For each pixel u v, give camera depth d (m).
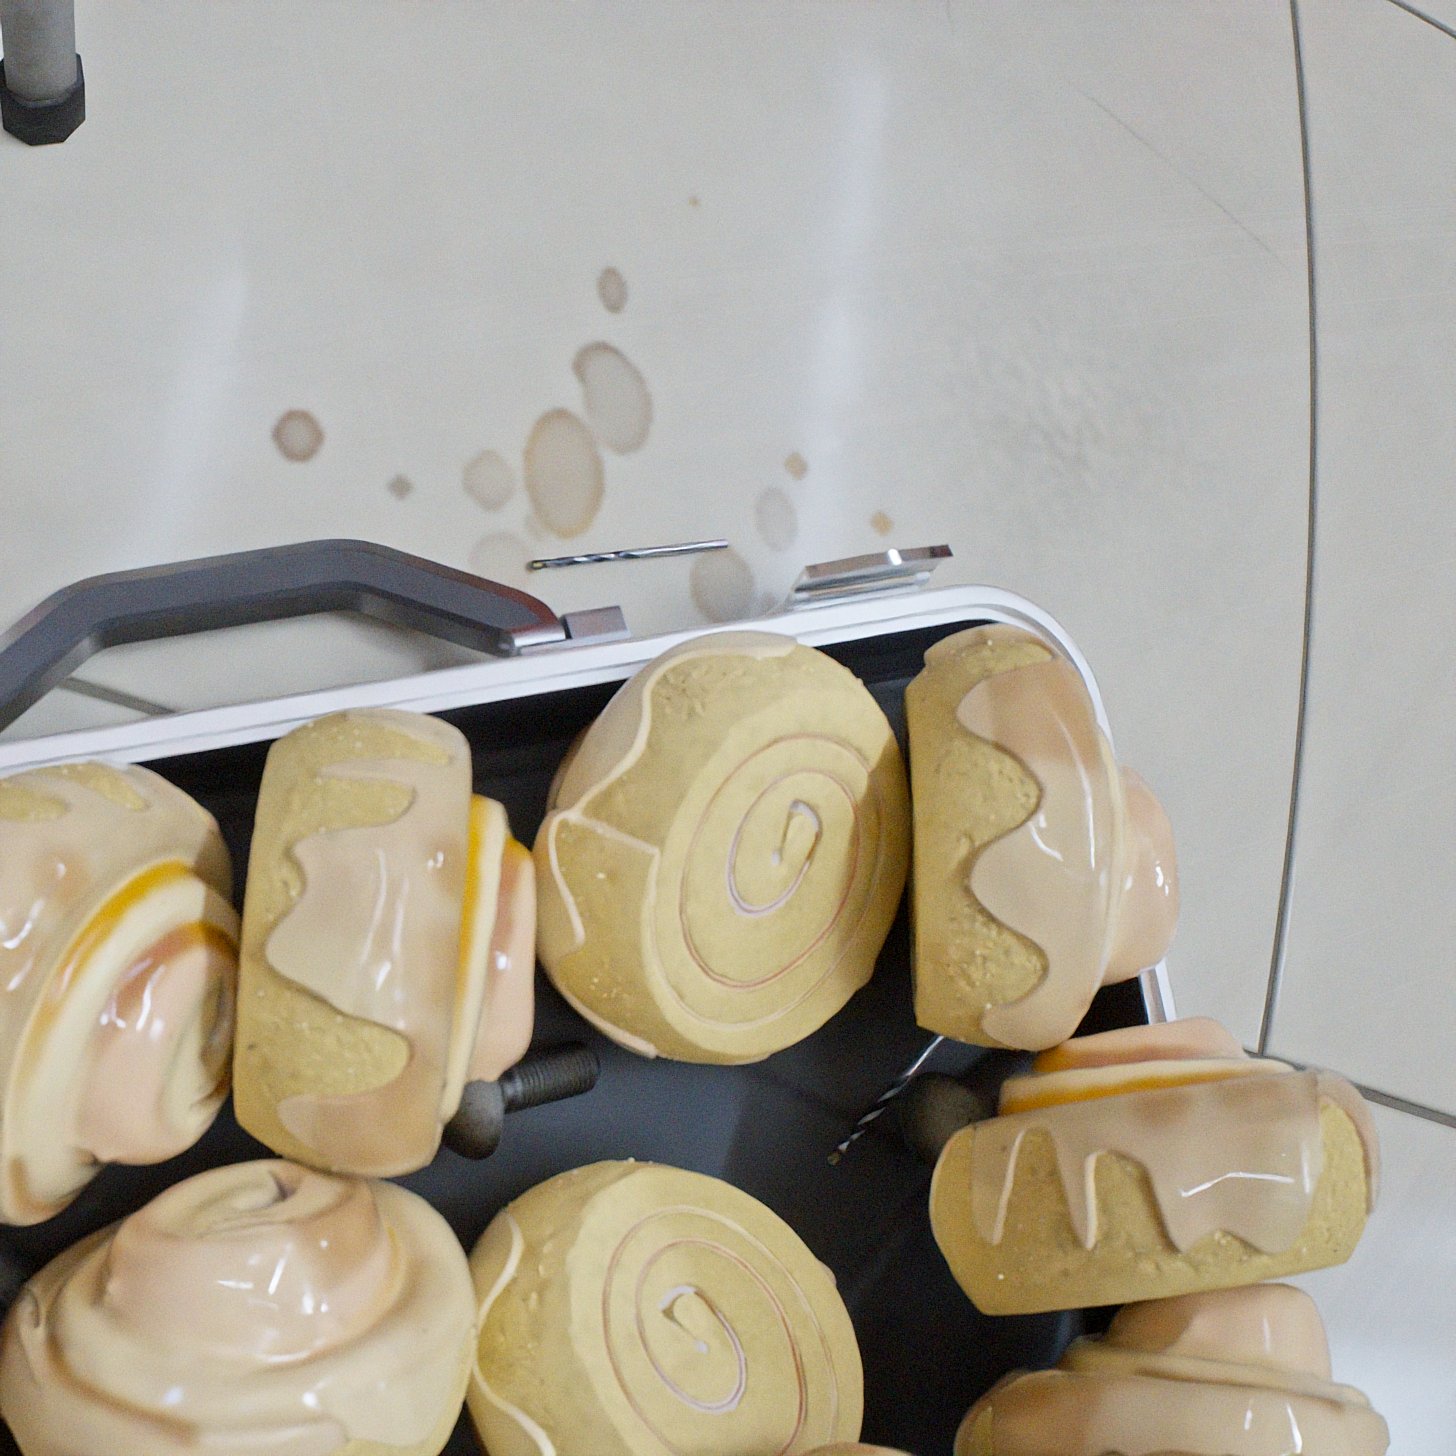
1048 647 0.309
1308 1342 0.258
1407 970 0.382
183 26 0.448
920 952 0.309
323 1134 0.293
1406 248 0.438
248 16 0.449
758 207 0.435
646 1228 0.312
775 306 0.427
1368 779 0.395
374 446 0.417
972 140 0.442
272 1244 0.279
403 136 0.439
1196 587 0.408
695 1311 0.302
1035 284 0.430
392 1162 0.300
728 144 0.440
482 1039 0.310
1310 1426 0.235
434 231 0.432
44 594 0.408
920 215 0.435
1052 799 0.285
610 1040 0.342
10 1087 0.291
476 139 0.439
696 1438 0.282
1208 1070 0.274
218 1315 0.275
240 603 0.390
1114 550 0.411
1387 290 0.434
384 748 0.309
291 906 0.290
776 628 0.358
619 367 0.422
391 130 0.440
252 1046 0.295
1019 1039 0.304
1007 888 0.288
